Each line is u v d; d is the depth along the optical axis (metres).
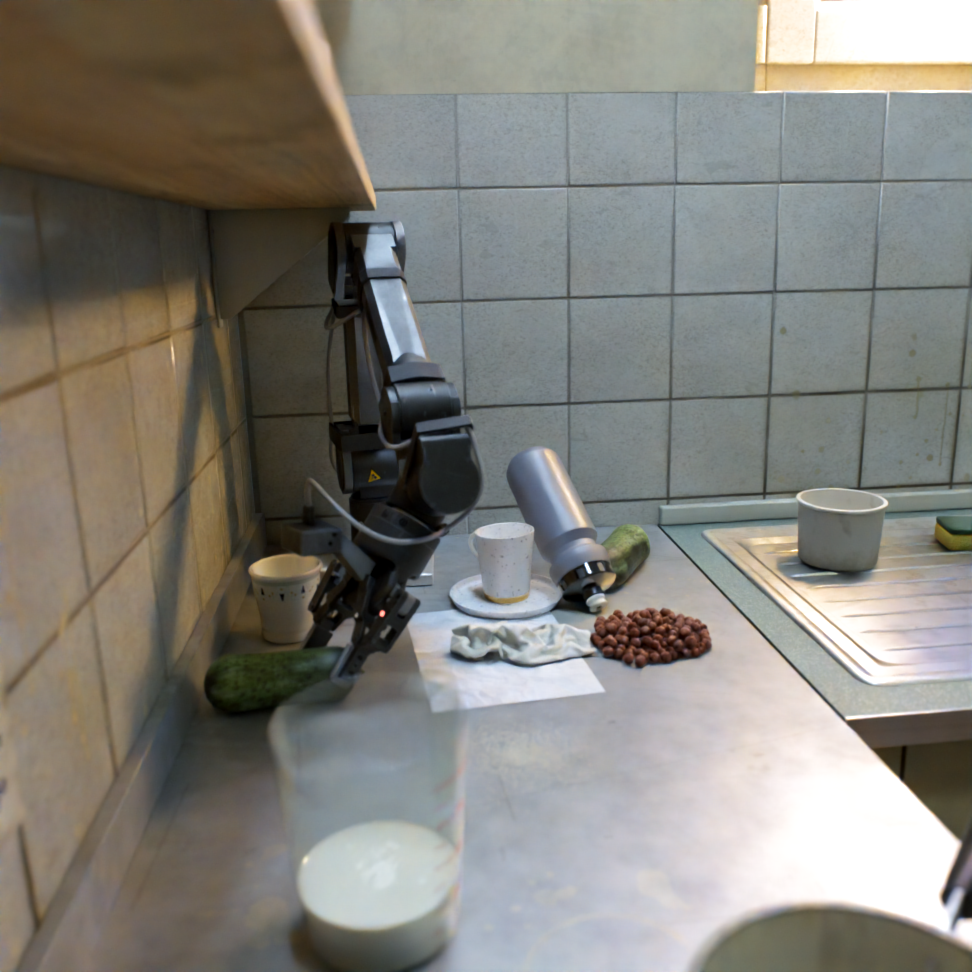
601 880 0.609
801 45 1.334
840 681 0.875
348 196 0.891
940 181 1.305
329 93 0.332
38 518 0.541
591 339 1.308
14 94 0.293
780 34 1.327
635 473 1.364
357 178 0.675
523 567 1.067
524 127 1.229
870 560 1.165
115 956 0.551
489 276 1.272
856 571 1.170
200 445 0.987
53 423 0.572
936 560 1.206
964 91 1.276
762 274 1.310
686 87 1.237
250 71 0.268
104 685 0.638
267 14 0.205
